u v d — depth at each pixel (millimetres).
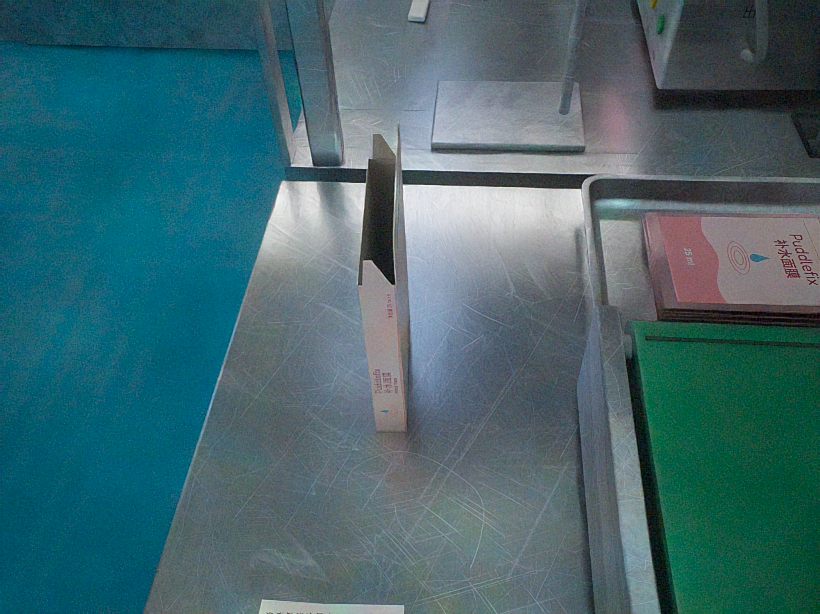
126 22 2411
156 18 2390
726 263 610
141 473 1428
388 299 431
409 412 552
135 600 1268
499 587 464
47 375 1594
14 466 1449
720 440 409
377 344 463
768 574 360
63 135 2176
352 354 591
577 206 699
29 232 1900
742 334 458
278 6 2322
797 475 394
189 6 2349
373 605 458
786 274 599
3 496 1408
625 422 417
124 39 2458
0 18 2485
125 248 1849
